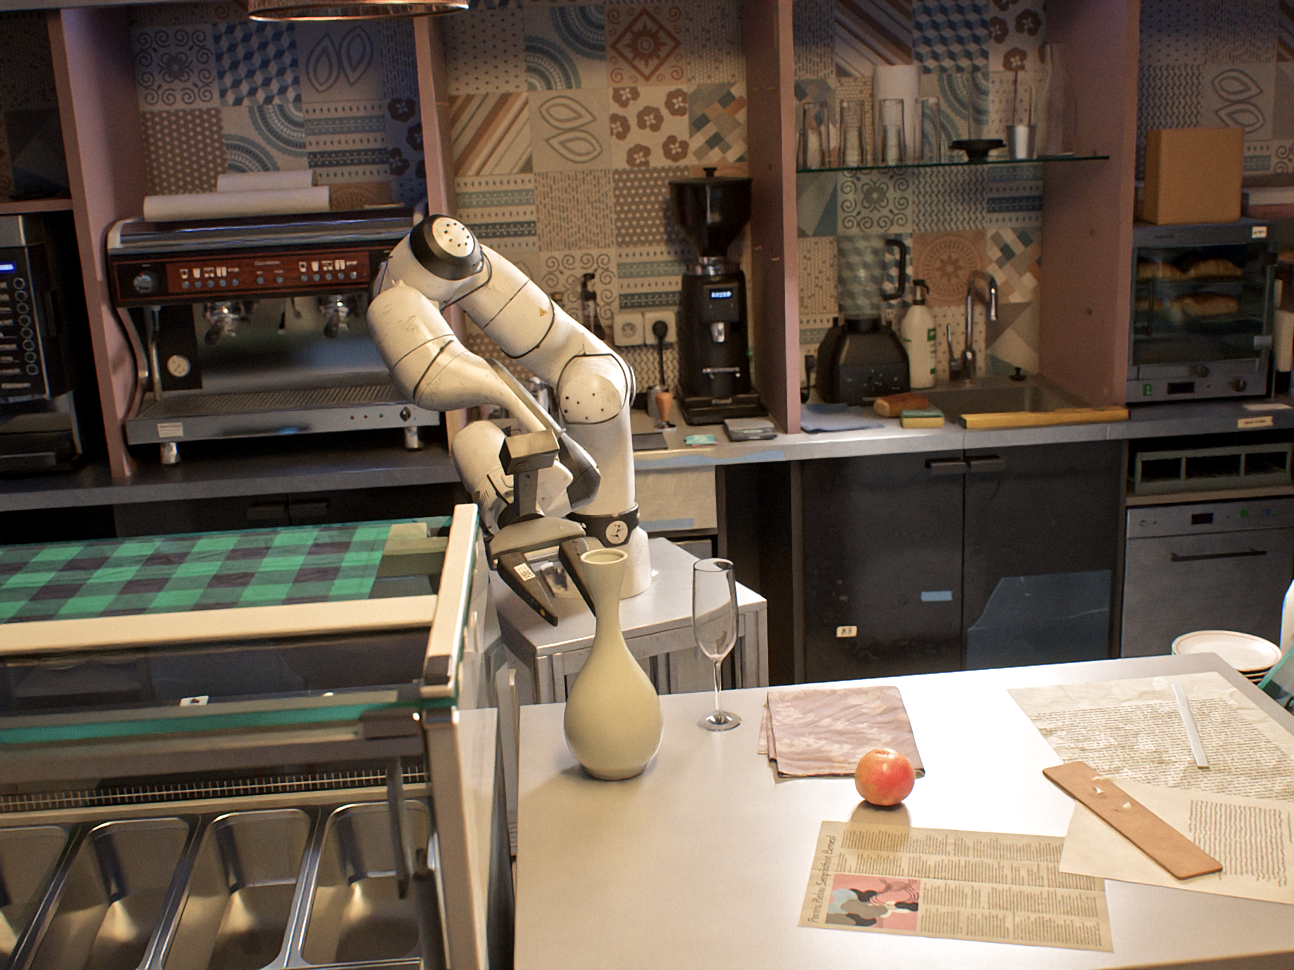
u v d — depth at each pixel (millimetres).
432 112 2981
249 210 3169
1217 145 3232
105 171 3110
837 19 3494
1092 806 1543
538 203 3550
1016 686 1874
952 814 1550
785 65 3018
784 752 1699
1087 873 1418
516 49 3448
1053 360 3656
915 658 3354
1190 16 3565
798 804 1589
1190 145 3226
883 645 3338
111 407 3085
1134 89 3095
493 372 2001
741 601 2214
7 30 3333
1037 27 3540
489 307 2139
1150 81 3600
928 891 1402
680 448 3154
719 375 3447
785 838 1518
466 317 3609
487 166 3515
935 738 1735
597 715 1631
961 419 3221
